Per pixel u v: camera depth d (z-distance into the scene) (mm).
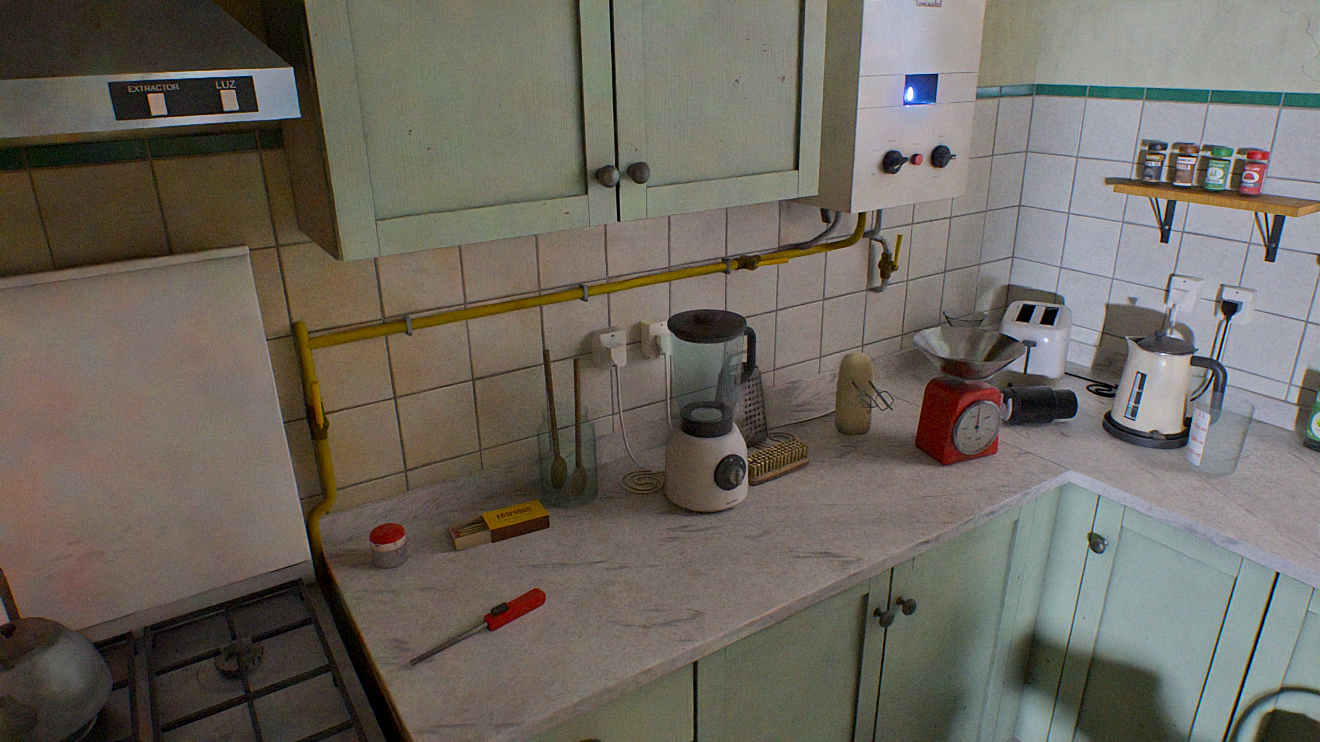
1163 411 1772
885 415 1986
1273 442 1804
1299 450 1765
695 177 1364
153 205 1206
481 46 1111
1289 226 1793
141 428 1230
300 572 1432
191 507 1294
